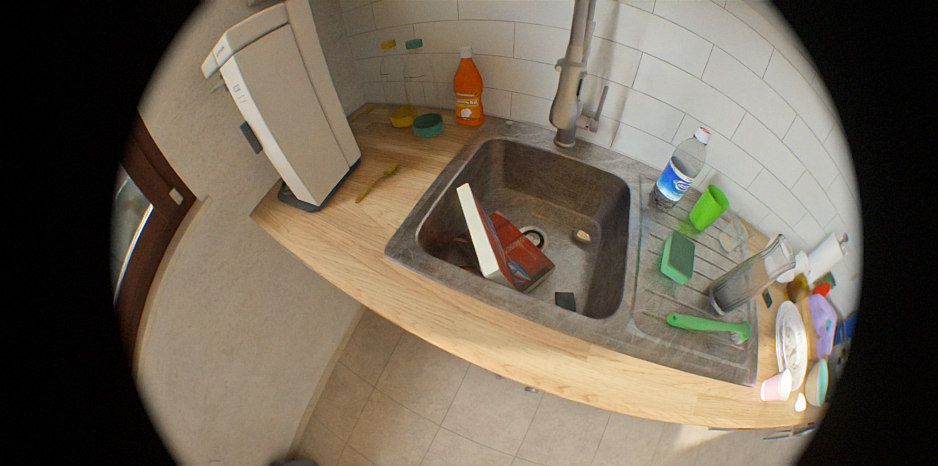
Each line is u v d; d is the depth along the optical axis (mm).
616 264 445
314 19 377
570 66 250
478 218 446
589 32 318
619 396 286
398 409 1004
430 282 390
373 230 446
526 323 354
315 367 948
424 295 379
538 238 630
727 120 324
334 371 1082
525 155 603
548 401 1028
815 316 231
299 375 838
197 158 266
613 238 520
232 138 354
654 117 444
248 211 488
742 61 192
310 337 890
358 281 391
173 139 170
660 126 453
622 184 525
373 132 639
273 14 150
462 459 879
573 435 923
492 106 634
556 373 313
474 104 568
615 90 444
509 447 911
